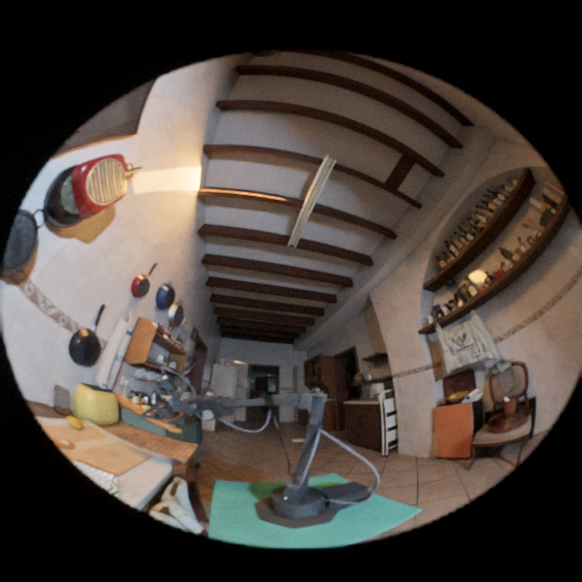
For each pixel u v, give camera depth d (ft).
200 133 1.914
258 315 12.261
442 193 3.291
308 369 13.896
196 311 7.560
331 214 5.140
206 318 9.684
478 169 1.686
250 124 2.348
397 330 5.952
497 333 2.519
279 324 14.376
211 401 1.155
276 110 1.847
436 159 2.713
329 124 2.423
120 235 1.751
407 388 4.520
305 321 13.085
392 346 5.985
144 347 2.552
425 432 2.800
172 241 3.850
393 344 5.963
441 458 1.503
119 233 1.704
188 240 4.905
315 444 0.729
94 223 1.017
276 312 12.527
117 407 1.106
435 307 4.893
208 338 10.709
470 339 2.948
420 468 1.492
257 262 7.761
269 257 7.737
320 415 0.926
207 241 6.619
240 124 2.288
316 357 12.995
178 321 5.123
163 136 1.051
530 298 1.496
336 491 0.487
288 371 15.940
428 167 2.900
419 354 4.609
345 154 3.455
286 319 12.725
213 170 3.772
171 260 4.142
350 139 2.889
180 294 5.362
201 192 4.028
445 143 1.852
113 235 1.568
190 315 6.754
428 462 1.630
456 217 3.653
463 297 3.752
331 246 7.023
